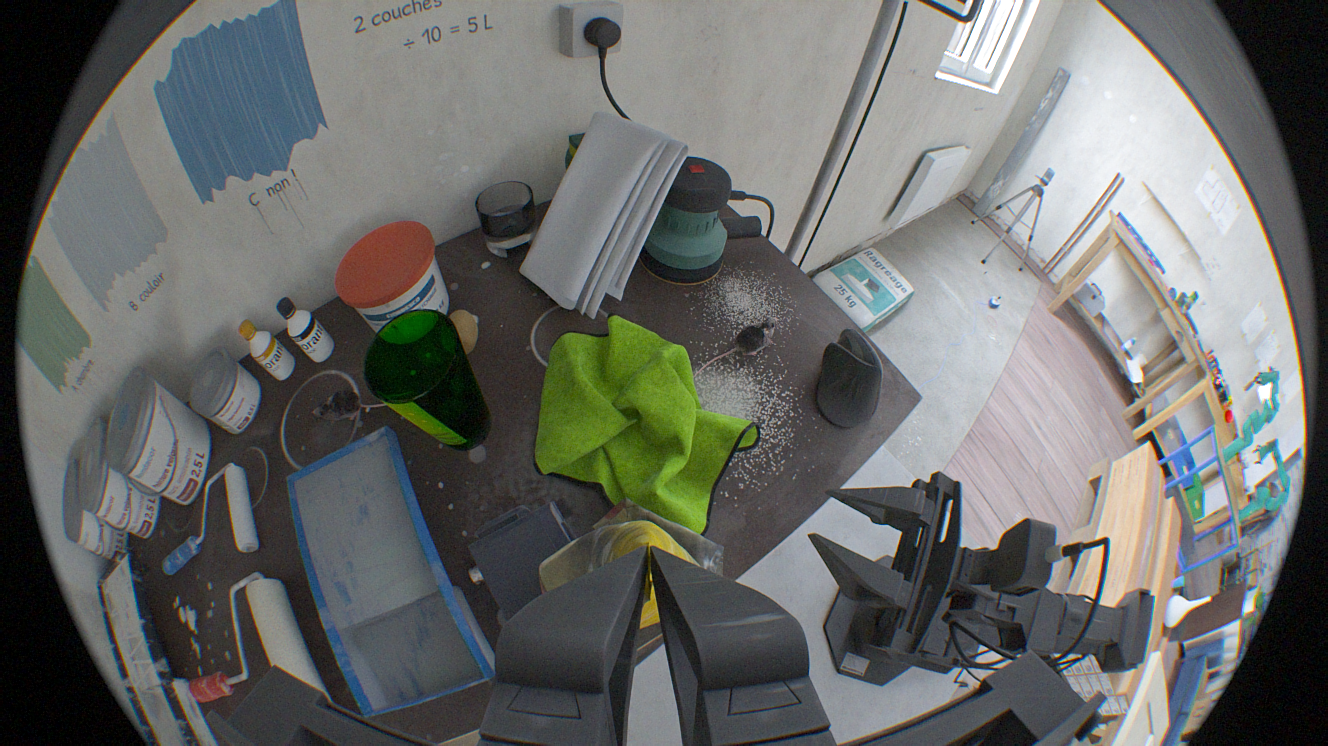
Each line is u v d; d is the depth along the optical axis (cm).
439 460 37.1
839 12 58.5
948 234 220.8
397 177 41.9
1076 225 183.0
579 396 39.6
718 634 5.8
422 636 26.8
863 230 170.5
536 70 42.7
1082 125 141.2
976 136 175.5
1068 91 136.8
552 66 43.5
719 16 49.3
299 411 36.6
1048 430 142.3
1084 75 117.3
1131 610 14.7
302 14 17.7
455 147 44.5
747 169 86.9
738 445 38.4
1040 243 218.5
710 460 38.8
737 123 72.7
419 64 32.5
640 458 39.2
